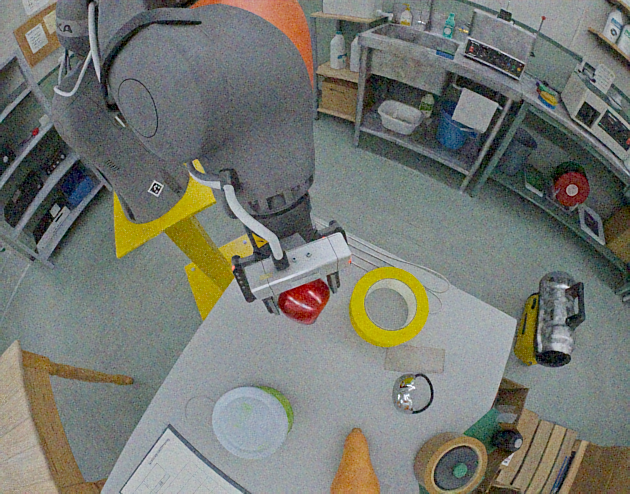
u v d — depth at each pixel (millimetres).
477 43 863
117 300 1280
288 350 376
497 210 1531
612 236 1133
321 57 1827
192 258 941
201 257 969
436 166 1715
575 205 1249
